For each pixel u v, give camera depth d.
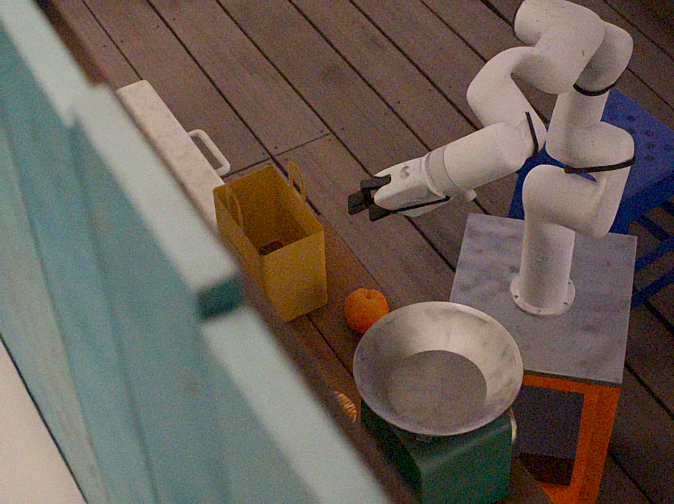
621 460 3.166
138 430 0.745
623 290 2.627
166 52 4.278
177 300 0.522
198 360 0.530
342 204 3.783
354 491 0.447
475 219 2.772
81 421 0.973
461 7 4.386
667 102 4.045
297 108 4.068
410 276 3.592
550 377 2.505
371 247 3.668
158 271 0.532
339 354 2.414
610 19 4.329
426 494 2.048
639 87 4.093
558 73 2.070
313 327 2.458
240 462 0.530
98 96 0.567
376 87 4.124
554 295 2.567
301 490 0.460
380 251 3.657
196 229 0.512
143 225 0.524
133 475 0.837
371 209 2.163
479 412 2.008
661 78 4.120
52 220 0.726
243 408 0.488
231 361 0.487
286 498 0.484
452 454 2.024
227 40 4.306
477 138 1.949
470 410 2.016
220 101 4.103
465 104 4.055
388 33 4.301
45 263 0.817
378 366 2.052
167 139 2.967
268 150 3.949
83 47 0.785
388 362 2.069
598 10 4.364
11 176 0.805
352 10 4.394
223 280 0.496
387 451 2.104
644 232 3.674
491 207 3.758
